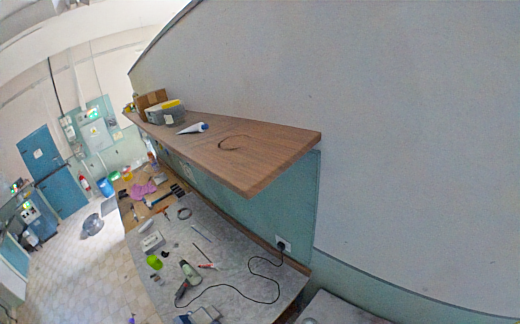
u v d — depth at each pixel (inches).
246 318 23.99
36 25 18.76
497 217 5.62
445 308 10.52
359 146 13.62
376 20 8.09
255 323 23.02
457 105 6.82
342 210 18.06
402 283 15.42
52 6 20.36
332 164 16.42
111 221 93.86
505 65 2.98
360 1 7.98
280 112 17.88
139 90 59.46
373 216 15.42
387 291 17.91
